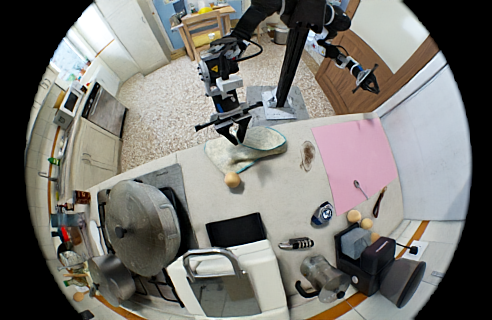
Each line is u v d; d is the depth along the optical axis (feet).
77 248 0.916
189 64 5.452
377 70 1.897
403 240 0.757
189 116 4.717
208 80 0.726
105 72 3.489
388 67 1.486
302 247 0.954
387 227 1.065
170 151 4.446
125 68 4.826
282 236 1.137
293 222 1.161
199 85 5.048
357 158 1.268
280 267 1.067
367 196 1.172
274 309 0.369
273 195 1.217
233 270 0.411
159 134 4.608
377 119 1.389
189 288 0.384
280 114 2.896
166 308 0.818
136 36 2.824
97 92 2.584
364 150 1.287
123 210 0.739
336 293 0.534
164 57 4.948
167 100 4.956
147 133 4.647
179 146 4.474
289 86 2.225
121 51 3.531
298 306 0.813
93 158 2.666
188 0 2.706
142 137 4.620
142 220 0.732
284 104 2.822
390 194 1.159
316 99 4.816
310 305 0.765
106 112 3.348
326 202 1.122
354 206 1.159
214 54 0.626
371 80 0.924
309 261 0.994
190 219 1.165
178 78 5.239
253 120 2.906
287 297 0.968
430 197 0.577
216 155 1.274
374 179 1.209
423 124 0.615
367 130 1.345
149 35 3.211
